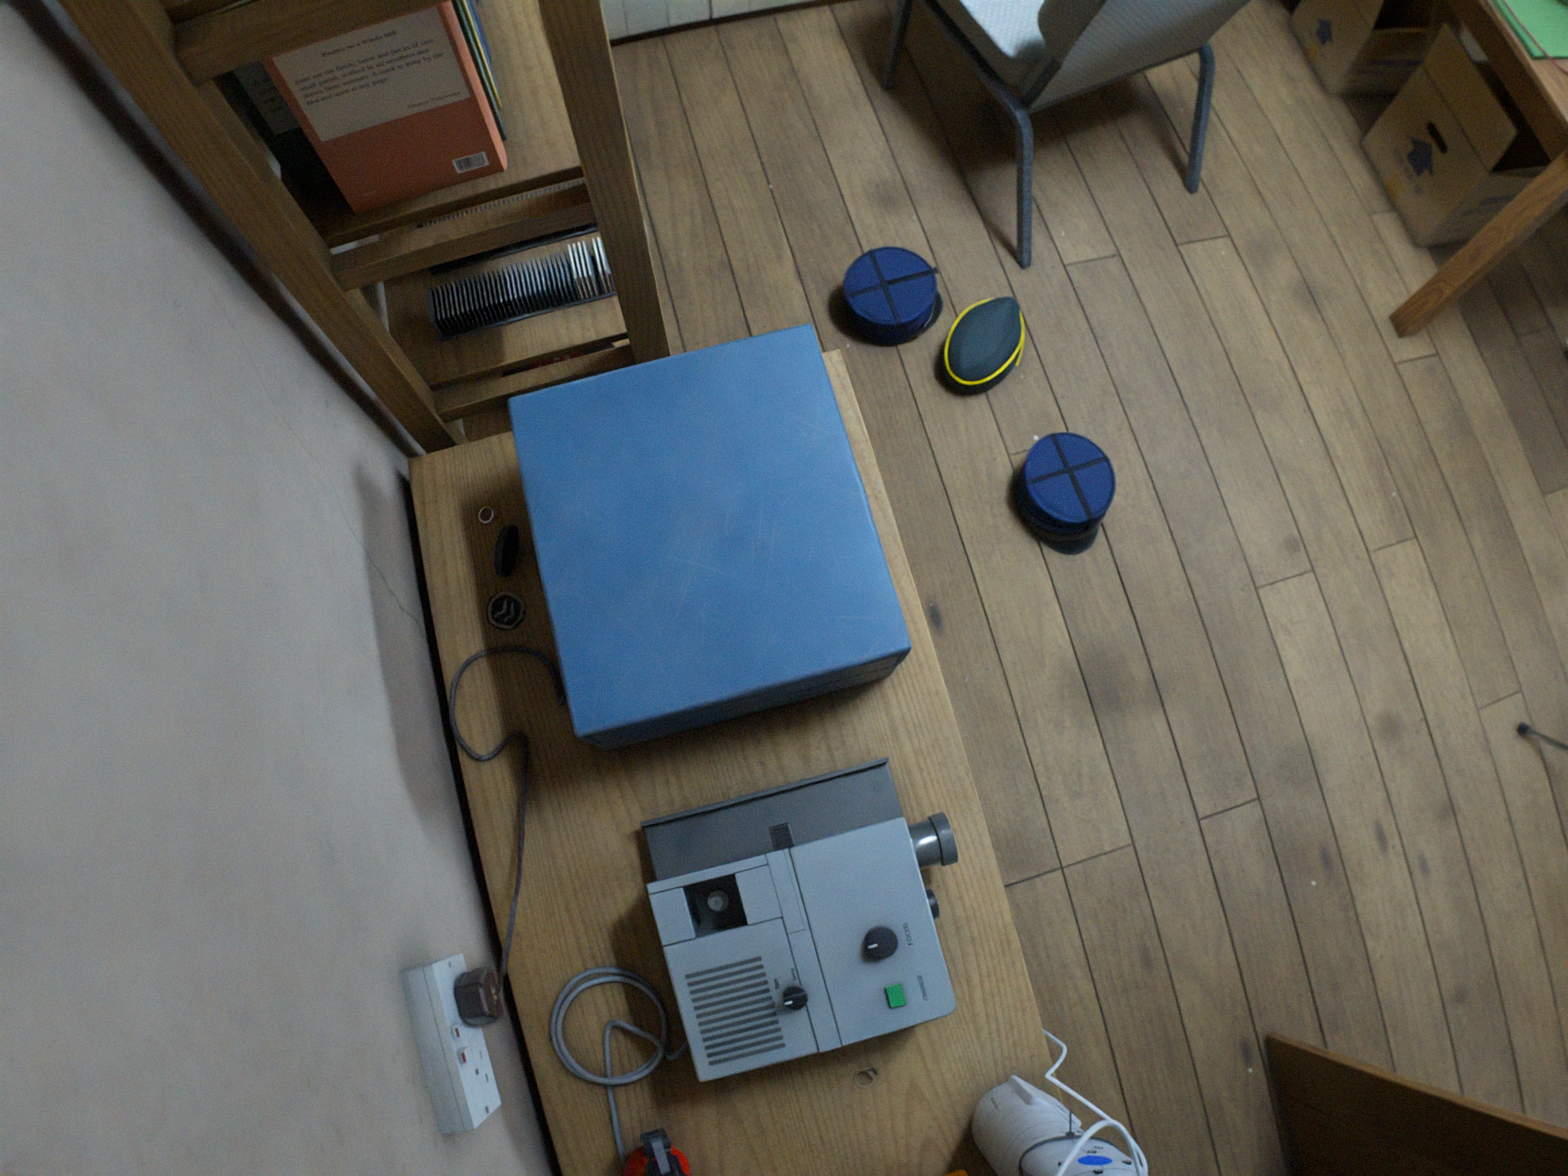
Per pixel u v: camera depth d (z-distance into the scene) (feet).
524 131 2.813
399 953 2.569
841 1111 3.179
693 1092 3.196
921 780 3.482
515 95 2.852
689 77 7.221
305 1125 1.760
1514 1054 5.316
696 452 3.204
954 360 6.247
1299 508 6.316
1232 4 5.277
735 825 3.346
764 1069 3.219
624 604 3.074
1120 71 5.757
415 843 2.971
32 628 1.377
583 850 3.415
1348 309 6.735
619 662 3.027
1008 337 6.187
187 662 1.877
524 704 3.549
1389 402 6.537
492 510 3.703
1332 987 5.491
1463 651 6.052
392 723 3.073
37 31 1.587
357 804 2.599
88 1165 1.110
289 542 2.586
